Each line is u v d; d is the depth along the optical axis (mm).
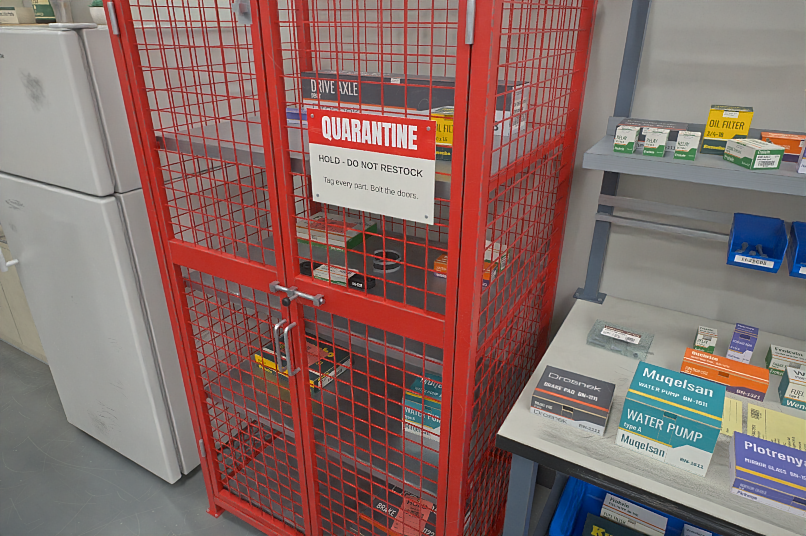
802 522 918
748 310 1503
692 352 1298
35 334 2613
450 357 1135
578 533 1686
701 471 1005
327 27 1852
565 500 1563
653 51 1388
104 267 1704
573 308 1595
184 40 1689
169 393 1949
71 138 1527
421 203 1036
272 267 1343
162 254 1535
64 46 1394
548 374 1215
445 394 1182
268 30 1061
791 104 1285
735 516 928
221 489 1935
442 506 1327
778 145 1184
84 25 1423
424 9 1606
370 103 1619
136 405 1959
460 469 1240
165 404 1960
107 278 1720
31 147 1658
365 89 1610
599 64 1464
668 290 1594
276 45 1080
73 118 1485
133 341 1788
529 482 1180
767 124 1323
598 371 1310
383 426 1619
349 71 1739
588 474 1033
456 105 919
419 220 1053
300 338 1370
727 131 1215
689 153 1189
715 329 1384
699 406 1010
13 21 2474
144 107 1354
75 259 1782
